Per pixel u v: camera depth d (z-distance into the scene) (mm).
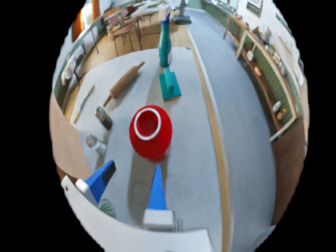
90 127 268
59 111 96
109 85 357
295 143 445
